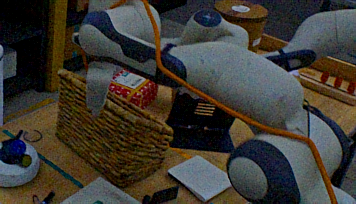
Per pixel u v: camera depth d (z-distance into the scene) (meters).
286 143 0.760
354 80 2.127
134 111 1.705
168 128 1.514
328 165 0.776
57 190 1.500
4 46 3.613
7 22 3.514
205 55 0.853
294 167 0.742
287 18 5.067
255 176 0.745
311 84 2.070
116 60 0.957
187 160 1.612
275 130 0.772
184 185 1.522
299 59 1.253
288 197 0.740
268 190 0.738
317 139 0.777
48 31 3.466
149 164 1.530
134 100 1.808
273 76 0.783
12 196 1.472
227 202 1.475
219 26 1.346
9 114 3.404
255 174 0.745
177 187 1.466
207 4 5.354
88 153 1.601
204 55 0.854
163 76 0.884
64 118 1.656
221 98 0.833
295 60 1.258
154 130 1.477
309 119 0.795
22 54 3.752
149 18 0.954
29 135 1.739
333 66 2.175
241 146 0.777
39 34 3.429
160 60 0.872
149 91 1.887
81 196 1.427
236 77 0.808
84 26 0.991
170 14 5.075
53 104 1.919
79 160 1.627
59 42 3.501
